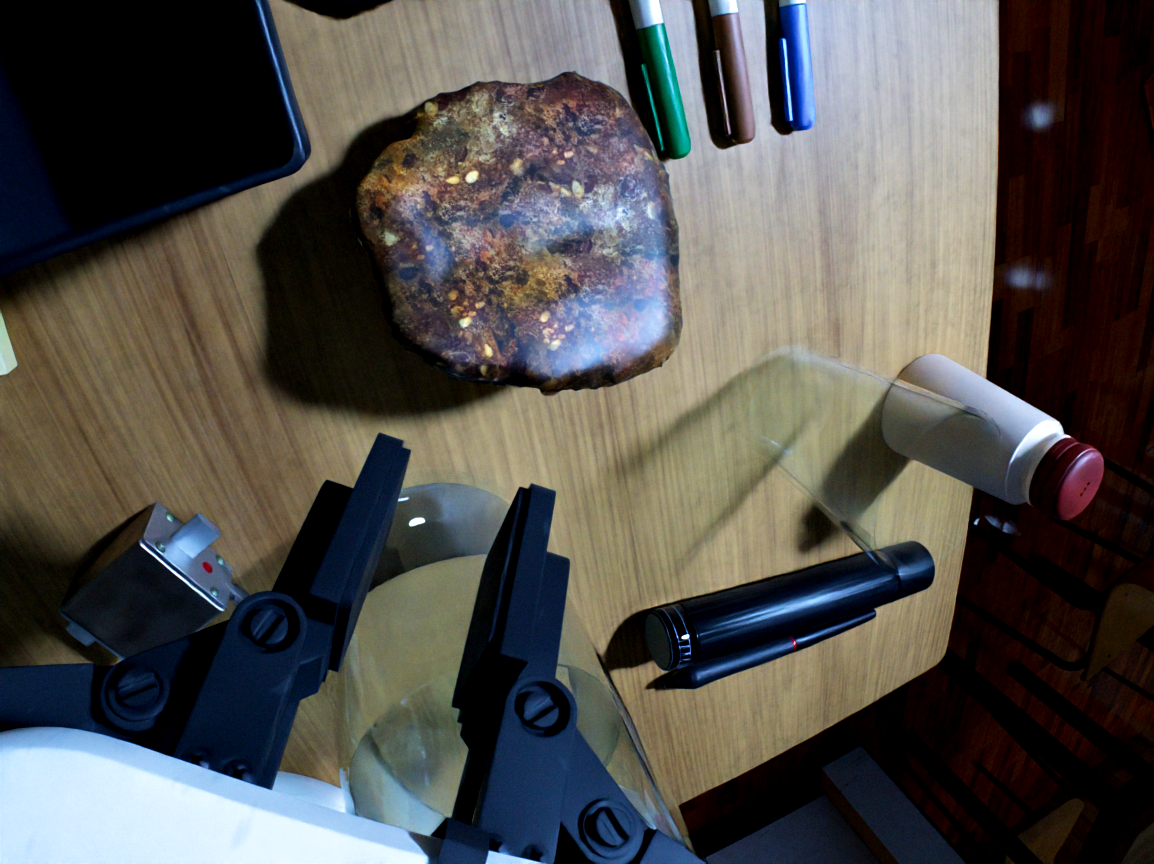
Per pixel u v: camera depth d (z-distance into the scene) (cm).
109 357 22.3
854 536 39.2
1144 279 159.7
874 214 30.6
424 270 20.5
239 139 20.8
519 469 29.7
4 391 21.4
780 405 33.2
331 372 25.4
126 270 21.5
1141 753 312.7
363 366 25.7
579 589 33.6
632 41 24.0
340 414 26.1
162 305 22.3
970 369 37.2
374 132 22.5
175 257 21.9
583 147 22.2
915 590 38.3
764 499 35.3
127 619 23.3
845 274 31.4
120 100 19.0
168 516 24.8
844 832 174.2
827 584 36.2
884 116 28.7
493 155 21.1
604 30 23.5
